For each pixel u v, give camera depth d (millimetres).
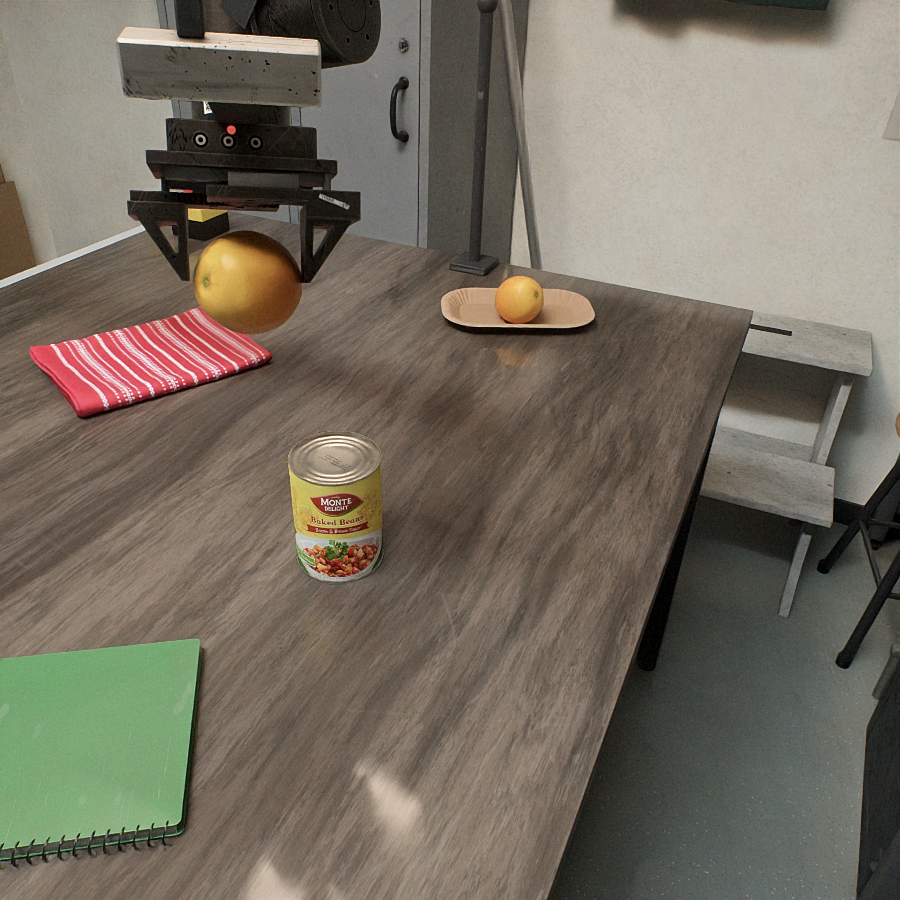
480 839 485
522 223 1946
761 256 1741
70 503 743
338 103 1495
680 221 1780
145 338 1005
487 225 1808
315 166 466
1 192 2440
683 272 1832
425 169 1483
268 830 485
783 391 1865
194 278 496
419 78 1406
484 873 468
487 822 494
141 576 666
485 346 1044
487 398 931
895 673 1224
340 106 1496
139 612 632
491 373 983
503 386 956
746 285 1785
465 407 913
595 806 1307
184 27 363
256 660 595
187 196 492
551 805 505
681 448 855
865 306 1698
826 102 1551
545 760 532
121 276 1202
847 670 1566
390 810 499
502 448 844
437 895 456
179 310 1107
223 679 579
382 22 1384
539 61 1746
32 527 713
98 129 2390
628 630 632
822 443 1696
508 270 1273
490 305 1154
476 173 1192
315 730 546
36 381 930
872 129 1539
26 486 763
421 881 463
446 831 488
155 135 2307
